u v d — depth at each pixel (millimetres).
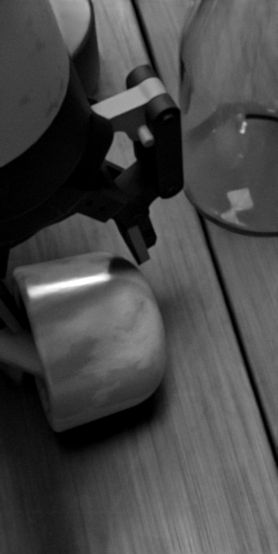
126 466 459
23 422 470
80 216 527
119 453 462
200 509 448
